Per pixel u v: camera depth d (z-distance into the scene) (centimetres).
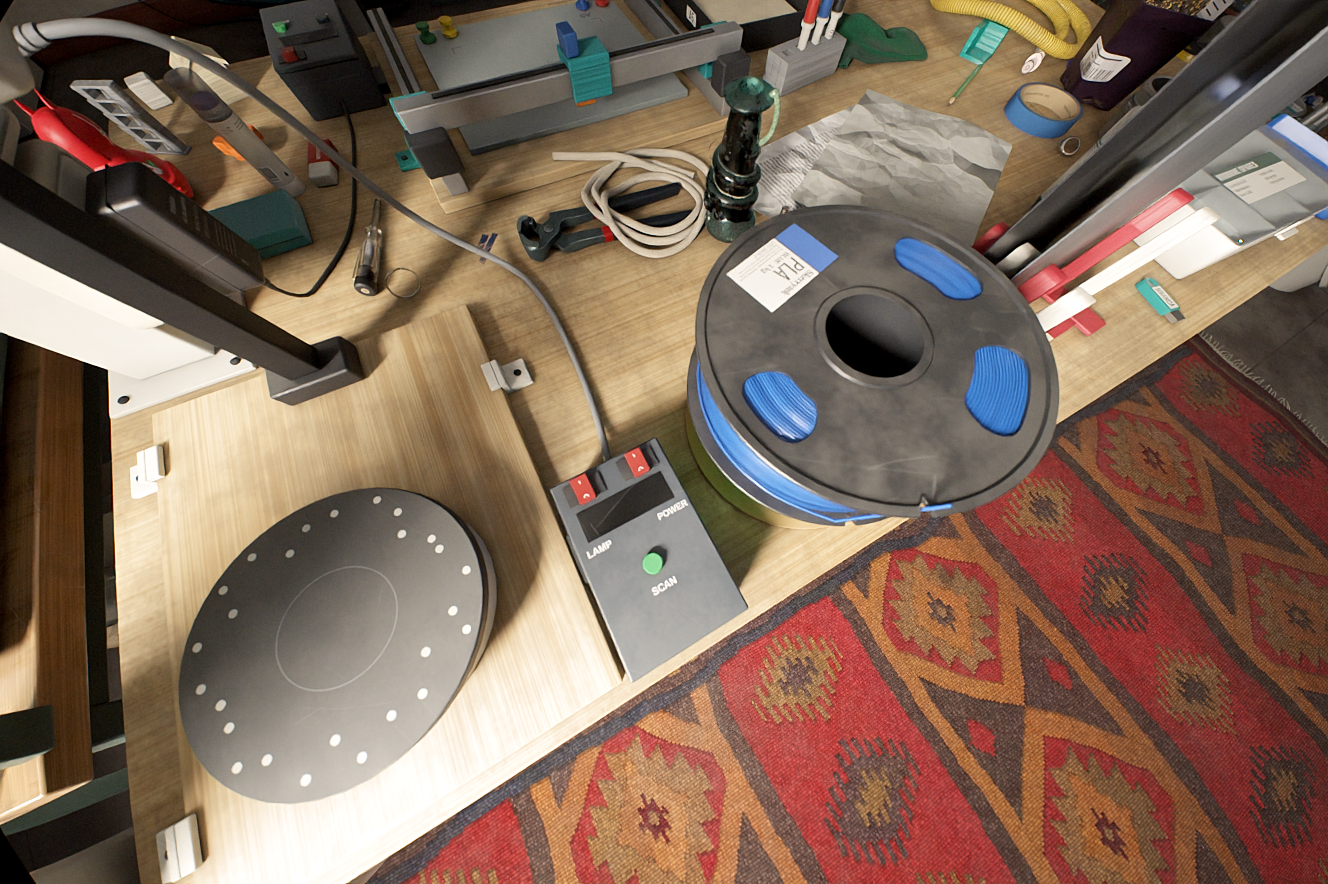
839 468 15.5
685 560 21.6
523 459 26.9
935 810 80.2
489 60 42.9
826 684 87.7
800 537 27.1
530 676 22.1
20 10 138.0
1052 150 45.2
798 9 51.0
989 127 46.2
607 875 73.7
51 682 26.2
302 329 31.1
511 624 23.1
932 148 43.9
